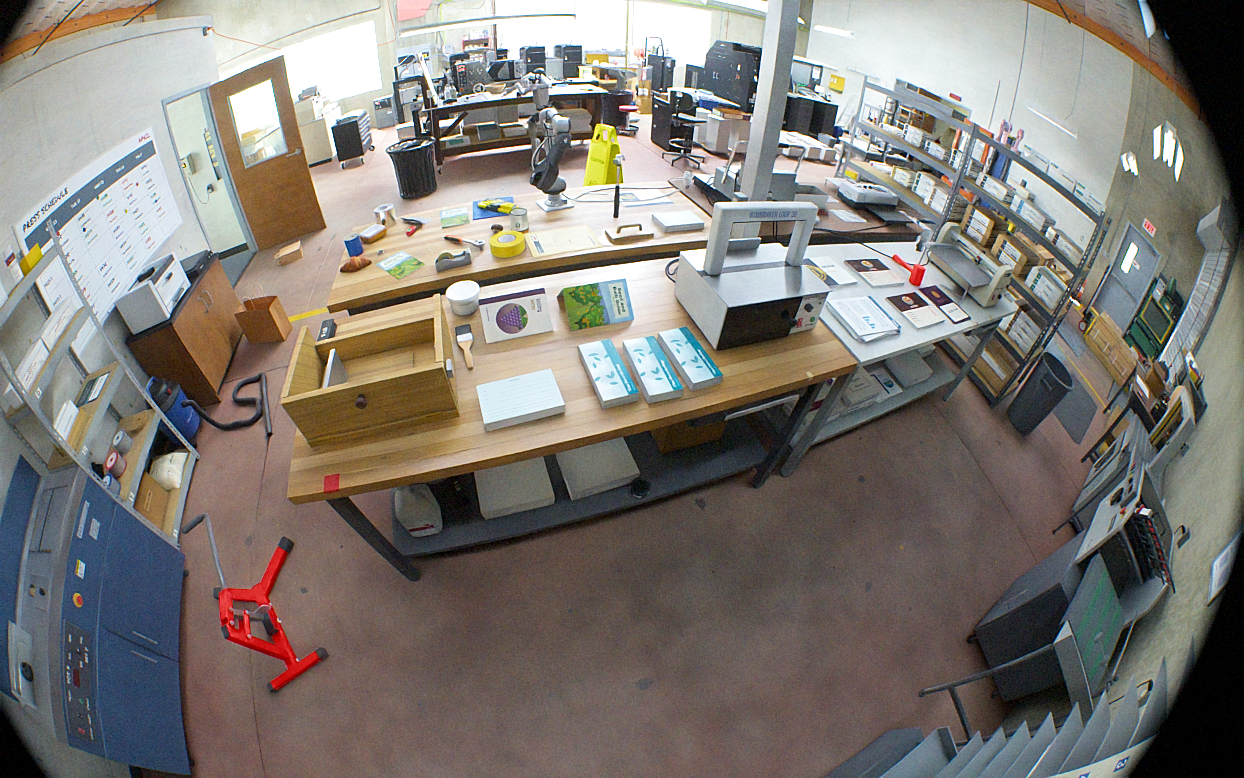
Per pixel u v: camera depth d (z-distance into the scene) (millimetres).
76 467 791
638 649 1446
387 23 6353
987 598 1342
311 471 975
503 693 1307
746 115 5308
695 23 8193
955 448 2050
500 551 1739
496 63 5355
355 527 1184
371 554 1680
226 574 1475
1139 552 462
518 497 1633
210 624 1265
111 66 863
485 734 1180
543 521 1641
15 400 502
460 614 1528
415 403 1041
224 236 3667
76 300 1115
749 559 1701
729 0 5460
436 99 4564
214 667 1117
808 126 7228
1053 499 1647
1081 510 1250
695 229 1905
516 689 1322
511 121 6063
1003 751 356
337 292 1555
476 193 4461
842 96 8709
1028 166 1460
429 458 1026
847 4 6818
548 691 1323
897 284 1672
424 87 4130
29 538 460
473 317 1419
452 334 1358
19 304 598
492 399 1124
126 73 1072
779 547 1731
